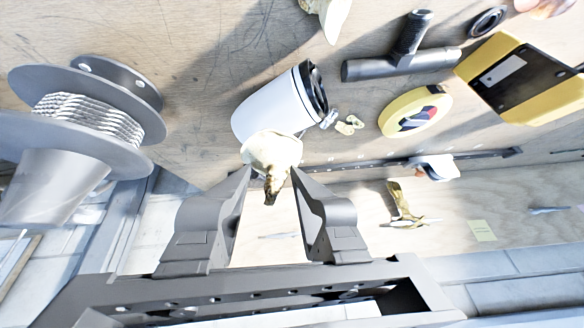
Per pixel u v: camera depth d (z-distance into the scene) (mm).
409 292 66
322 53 211
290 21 177
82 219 558
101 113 170
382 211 630
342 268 66
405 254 75
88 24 164
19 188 131
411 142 440
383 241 577
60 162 146
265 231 607
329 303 78
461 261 571
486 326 474
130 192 630
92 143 150
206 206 72
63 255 627
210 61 207
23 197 130
